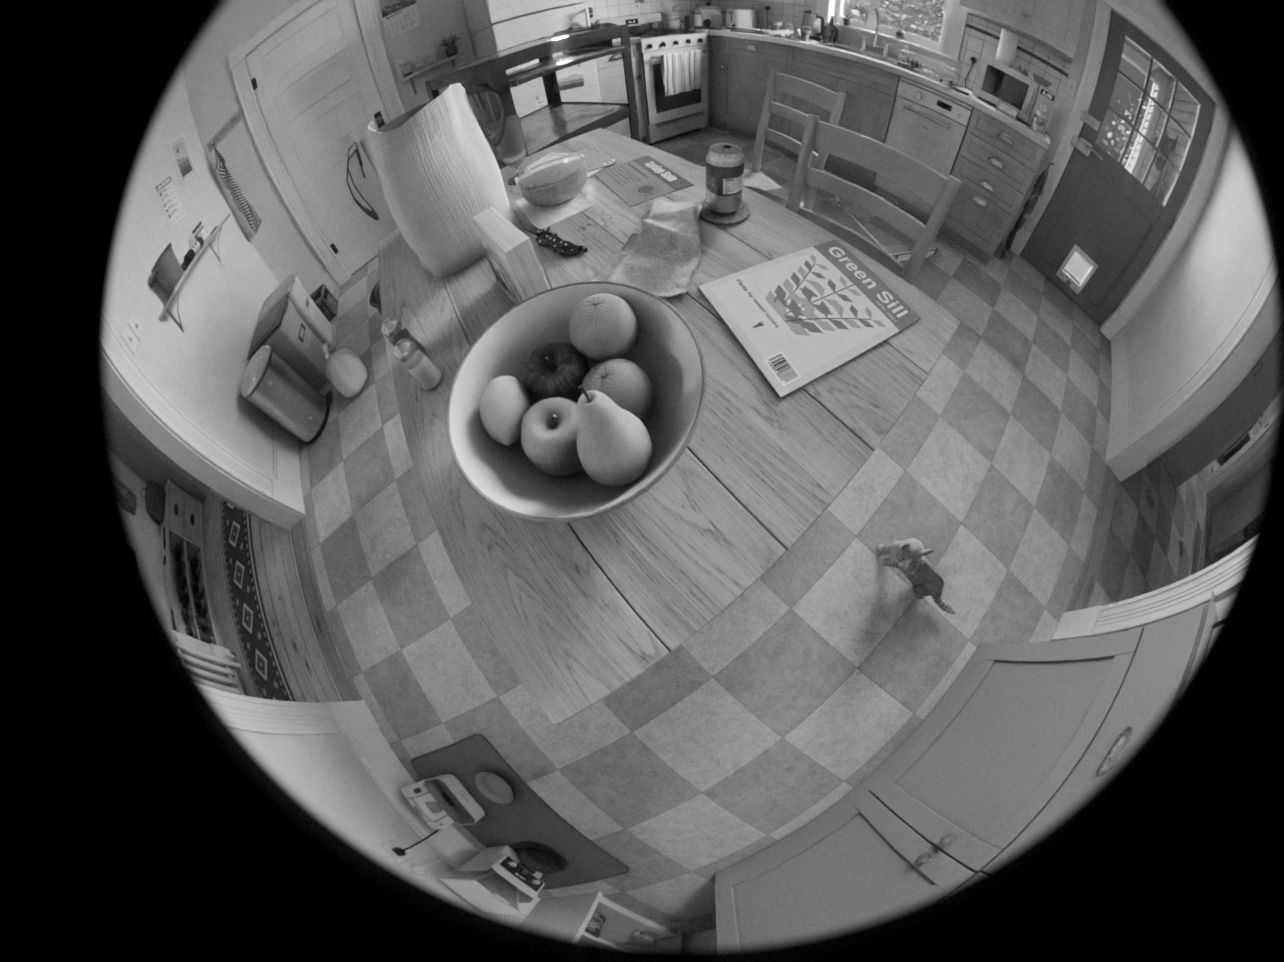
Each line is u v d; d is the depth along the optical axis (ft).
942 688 2.034
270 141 2.696
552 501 1.010
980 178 4.597
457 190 1.549
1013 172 3.984
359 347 4.846
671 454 0.990
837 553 3.091
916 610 2.627
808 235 1.951
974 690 1.640
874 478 3.511
